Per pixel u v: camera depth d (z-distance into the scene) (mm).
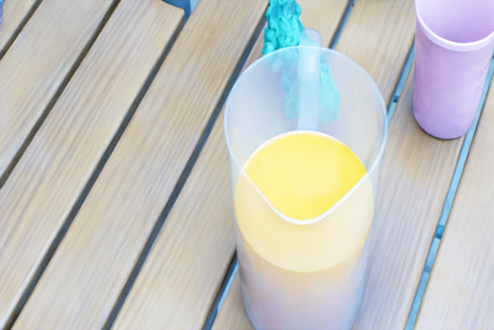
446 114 788
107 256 756
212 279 741
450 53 743
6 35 896
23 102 848
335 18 896
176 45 882
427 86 780
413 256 748
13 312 735
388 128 821
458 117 791
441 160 799
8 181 800
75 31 896
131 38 889
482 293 727
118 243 762
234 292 734
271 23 816
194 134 822
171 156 810
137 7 911
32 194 792
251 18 899
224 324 719
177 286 738
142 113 837
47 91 855
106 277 745
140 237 765
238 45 880
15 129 831
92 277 745
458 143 809
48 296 737
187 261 751
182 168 804
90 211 780
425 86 782
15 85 860
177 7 911
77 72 867
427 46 755
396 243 755
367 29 887
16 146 821
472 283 733
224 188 789
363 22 892
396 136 815
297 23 813
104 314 727
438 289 730
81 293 737
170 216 776
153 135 823
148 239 768
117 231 769
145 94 851
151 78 872
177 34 905
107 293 737
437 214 770
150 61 872
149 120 833
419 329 712
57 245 777
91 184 808
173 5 913
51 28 899
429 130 809
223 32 890
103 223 773
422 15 787
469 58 745
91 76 863
